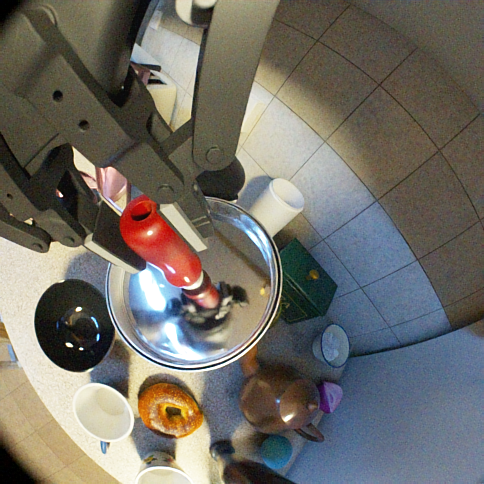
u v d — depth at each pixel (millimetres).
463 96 154
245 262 153
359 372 391
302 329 431
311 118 327
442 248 273
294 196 384
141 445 136
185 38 378
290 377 244
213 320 127
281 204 323
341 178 346
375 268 374
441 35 90
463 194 219
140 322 117
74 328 168
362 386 341
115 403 156
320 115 315
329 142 329
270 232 380
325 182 368
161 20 380
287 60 292
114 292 117
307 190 398
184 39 381
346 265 413
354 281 416
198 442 185
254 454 207
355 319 455
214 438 202
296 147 371
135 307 122
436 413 150
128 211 68
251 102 346
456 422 105
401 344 395
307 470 192
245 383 251
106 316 200
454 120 183
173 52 425
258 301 138
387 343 421
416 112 218
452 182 226
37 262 178
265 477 104
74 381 138
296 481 172
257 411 206
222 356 114
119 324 101
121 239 74
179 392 212
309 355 399
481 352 166
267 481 95
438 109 193
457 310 278
